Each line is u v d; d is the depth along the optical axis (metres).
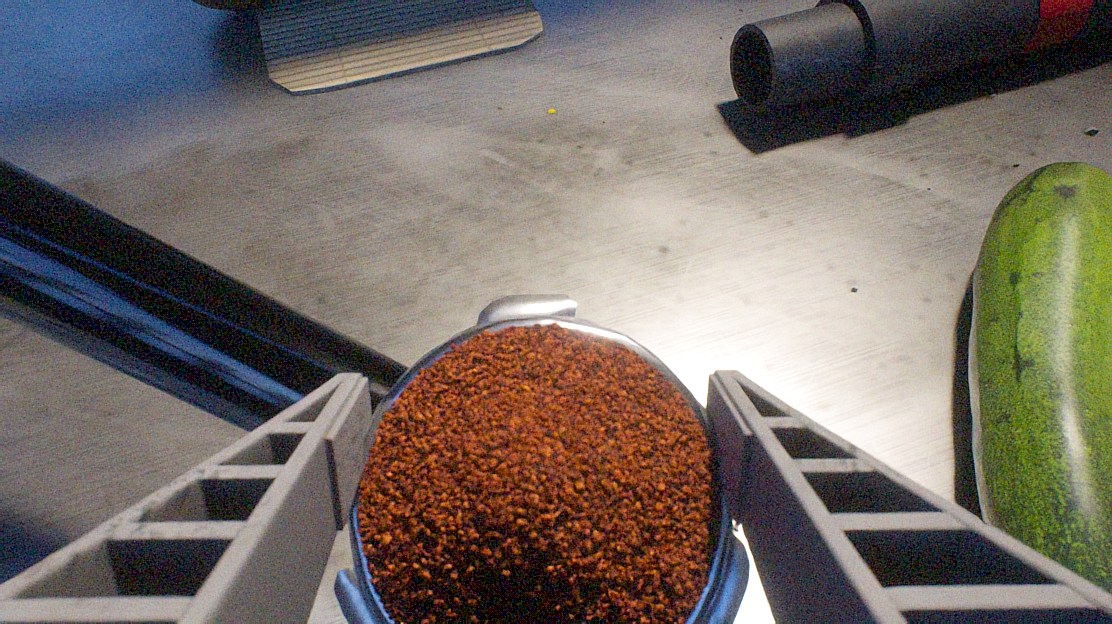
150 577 0.079
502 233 0.303
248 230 0.310
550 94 0.365
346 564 0.218
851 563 0.072
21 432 0.251
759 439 0.098
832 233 0.297
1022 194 0.253
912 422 0.242
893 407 0.245
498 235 0.302
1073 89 0.353
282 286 0.288
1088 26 0.349
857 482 0.091
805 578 0.081
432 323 0.274
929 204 0.306
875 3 0.314
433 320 0.275
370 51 0.390
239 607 0.071
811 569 0.079
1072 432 0.192
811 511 0.081
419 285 0.286
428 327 0.274
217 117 0.362
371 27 0.405
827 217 0.303
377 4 0.421
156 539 0.077
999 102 0.348
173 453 0.243
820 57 0.312
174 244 0.306
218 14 0.426
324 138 0.348
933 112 0.345
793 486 0.086
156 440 0.247
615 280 0.285
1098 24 0.351
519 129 0.348
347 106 0.364
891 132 0.337
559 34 0.400
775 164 0.326
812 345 0.263
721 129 0.343
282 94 0.372
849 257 0.289
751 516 0.102
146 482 0.237
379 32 0.402
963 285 0.278
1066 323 0.213
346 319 0.277
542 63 0.382
